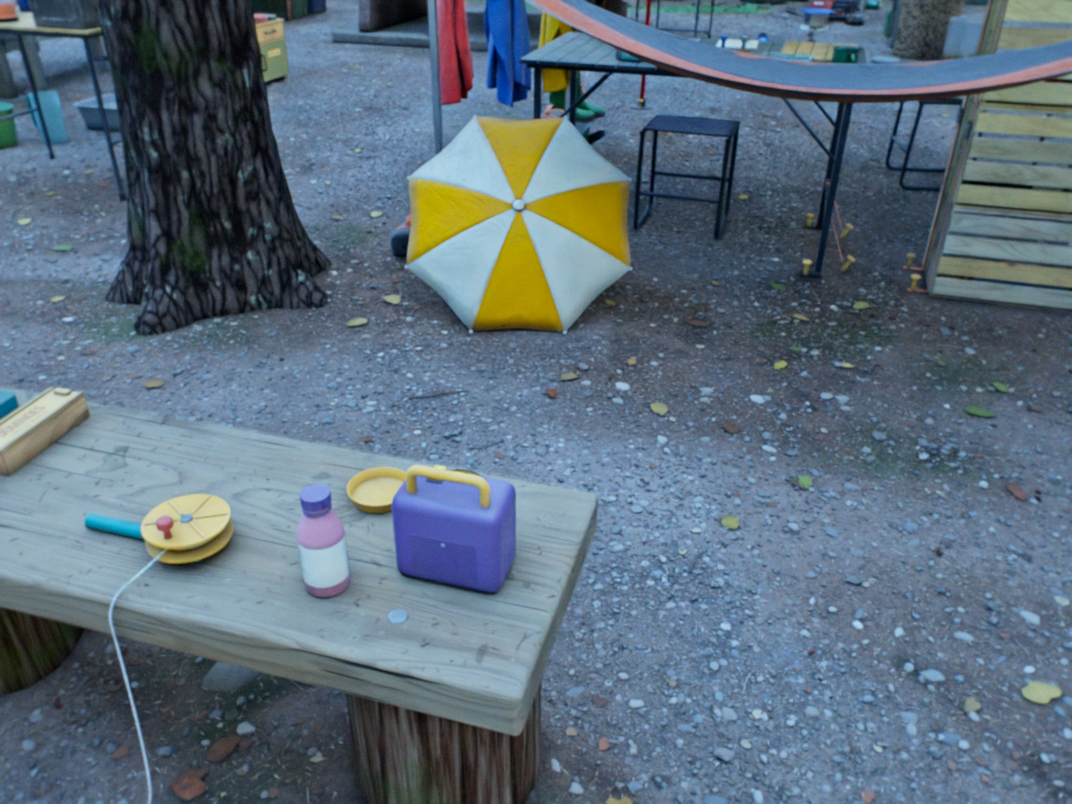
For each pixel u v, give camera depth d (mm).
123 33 2566
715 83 2260
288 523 1290
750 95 6145
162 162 2729
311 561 1122
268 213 2904
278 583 1180
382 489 1358
